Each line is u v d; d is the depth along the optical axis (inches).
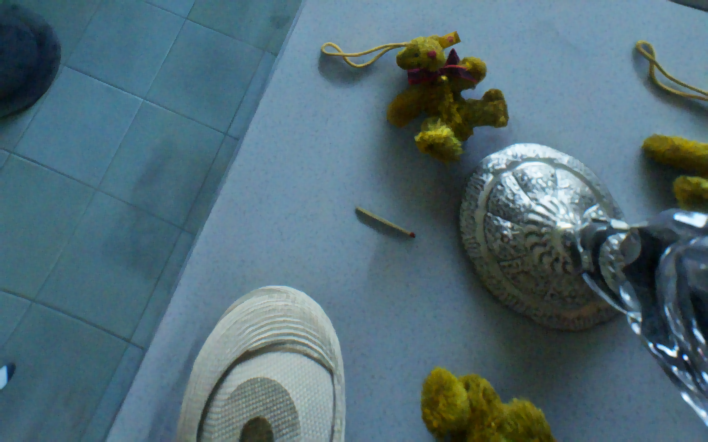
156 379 11.97
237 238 12.70
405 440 11.63
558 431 11.72
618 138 13.25
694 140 12.76
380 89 13.68
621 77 13.68
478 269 12.23
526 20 14.16
